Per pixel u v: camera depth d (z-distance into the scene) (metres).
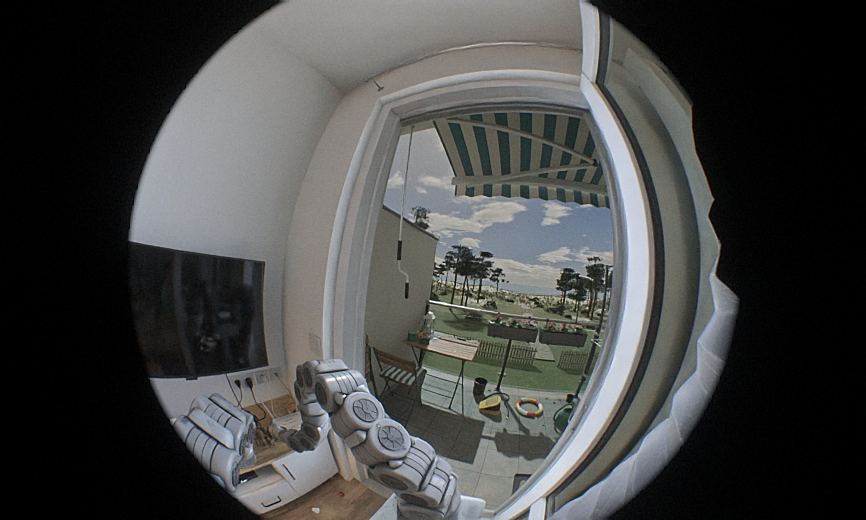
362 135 0.605
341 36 0.306
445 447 1.025
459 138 1.088
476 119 0.898
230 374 0.381
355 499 0.364
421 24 0.309
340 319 0.595
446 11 0.218
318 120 0.715
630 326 0.219
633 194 0.219
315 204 0.659
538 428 1.156
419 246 2.167
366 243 0.648
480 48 0.430
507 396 1.831
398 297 1.847
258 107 0.350
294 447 0.266
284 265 0.739
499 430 1.224
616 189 0.370
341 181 0.599
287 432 0.307
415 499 0.144
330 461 0.491
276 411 0.505
